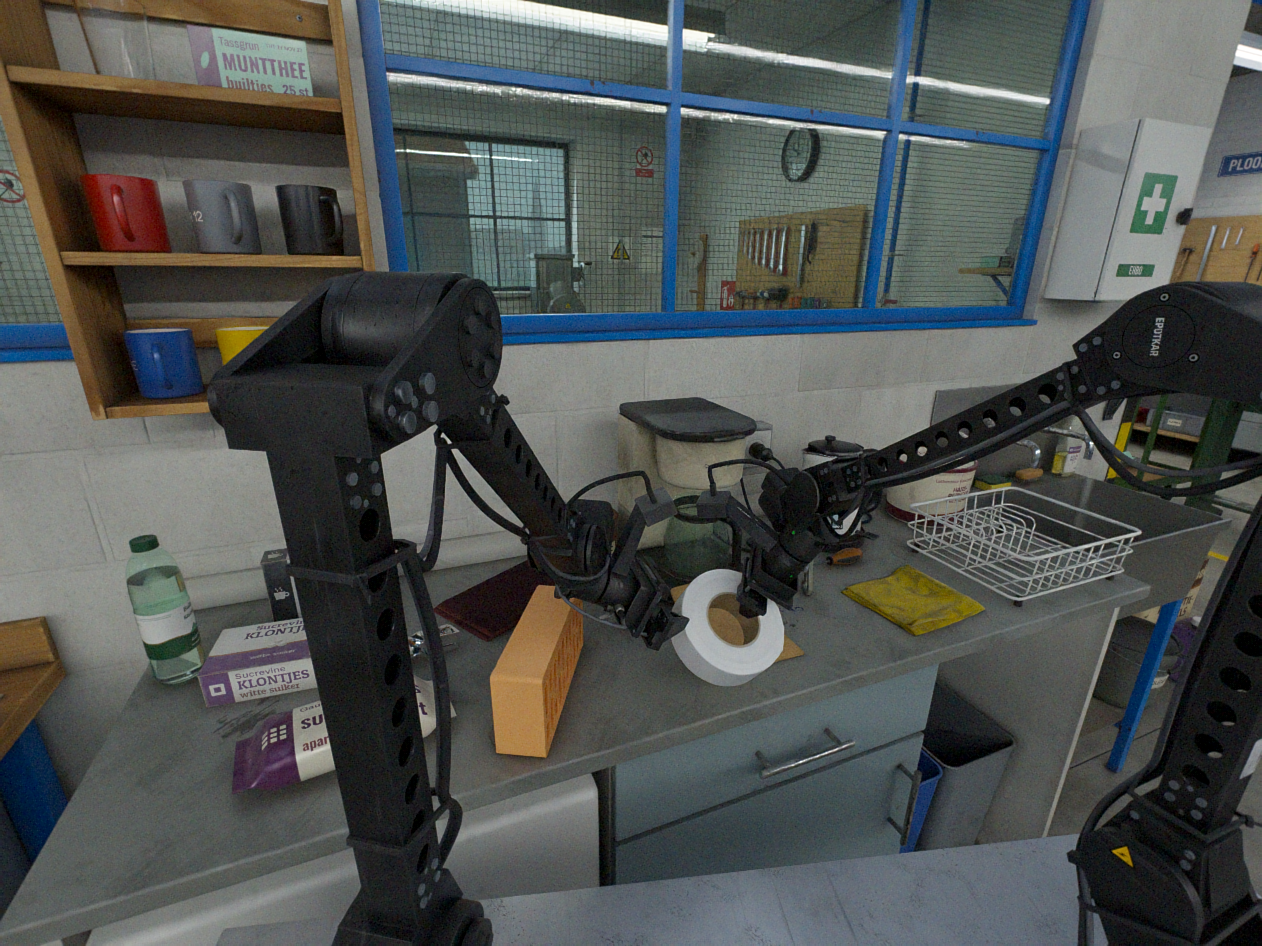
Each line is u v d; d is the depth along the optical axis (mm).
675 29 1125
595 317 1238
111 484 980
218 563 1079
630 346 1251
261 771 675
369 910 350
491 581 1144
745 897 573
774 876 593
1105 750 1957
